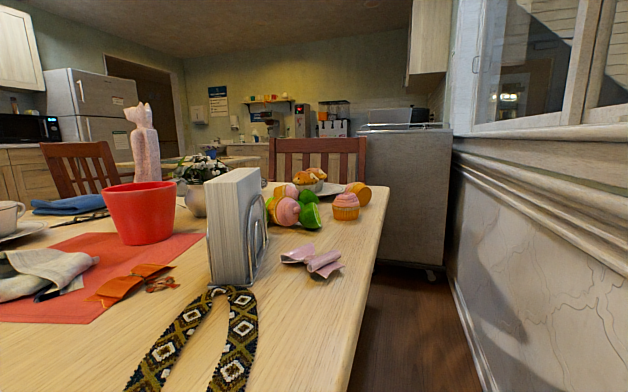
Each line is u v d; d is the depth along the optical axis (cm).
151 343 22.8
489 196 101.7
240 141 454.3
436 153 143.0
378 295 153.2
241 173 35.6
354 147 139.4
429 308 140.9
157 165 55.6
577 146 50.0
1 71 254.3
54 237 48.7
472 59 168.4
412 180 149.6
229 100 484.9
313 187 74.5
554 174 59.9
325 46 414.2
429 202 149.0
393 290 158.0
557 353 55.4
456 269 151.6
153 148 54.2
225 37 396.5
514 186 78.7
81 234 49.8
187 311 26.5
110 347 22.4
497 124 127.3
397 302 146.5
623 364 39.5
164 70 460.4
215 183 28.5
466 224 134.0
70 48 331.4
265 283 31.9
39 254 34.8
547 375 58.6
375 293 155.3
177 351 21.5
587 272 47.8
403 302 146.4
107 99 306.1
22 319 26.1
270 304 27.9
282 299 28.7
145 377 19.3
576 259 50.9
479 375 99.9
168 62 469.2
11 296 28.5
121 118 323.3
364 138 136.5
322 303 27.9
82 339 23.4
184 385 18.8
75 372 20.0
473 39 166.3
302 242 44.3
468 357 109.3
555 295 57.0
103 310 27.2
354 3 302.8
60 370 20.2
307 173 73.9
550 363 57.7
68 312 27.0
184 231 50.7
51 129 281.2
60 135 288.9
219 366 20.1
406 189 151.5
